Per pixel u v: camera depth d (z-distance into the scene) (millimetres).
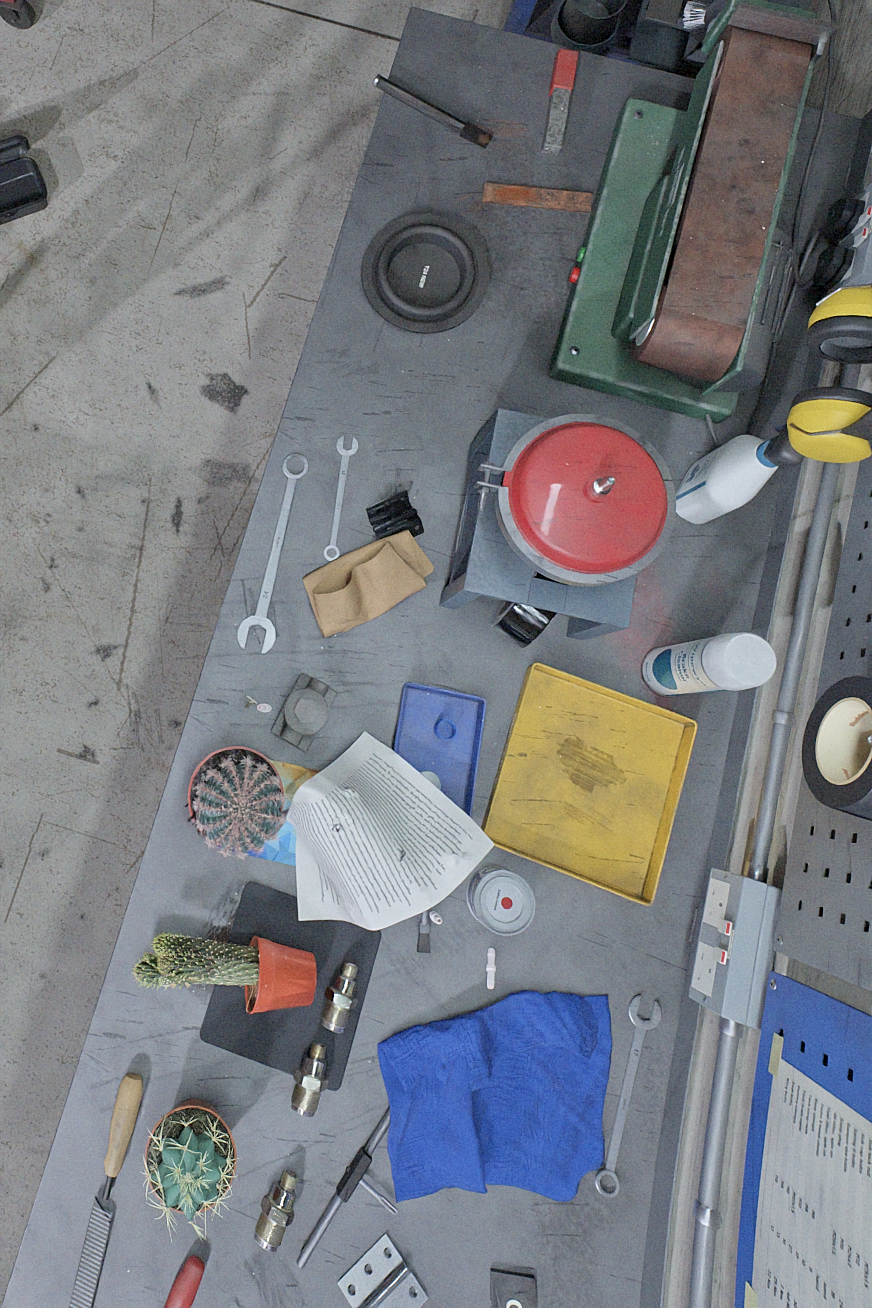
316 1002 1330
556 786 1389
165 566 2367
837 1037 998
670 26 1804
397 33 2675
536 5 2486
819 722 1038
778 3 1551
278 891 1358
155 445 2432
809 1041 1036
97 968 2180
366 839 1271
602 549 1167
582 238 1571
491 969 1322
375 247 1550
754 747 1355
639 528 1172
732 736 1401
